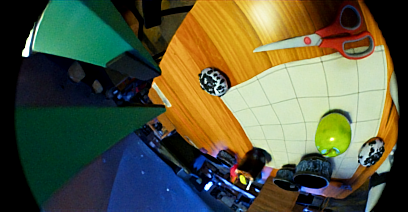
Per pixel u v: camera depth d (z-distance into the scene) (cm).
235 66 21.2
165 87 58.2
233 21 14.1
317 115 13.8
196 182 682.2
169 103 73.2
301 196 45.8
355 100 5.7
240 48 17.5
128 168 329.2
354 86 5.2
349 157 8.7
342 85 7.2
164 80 52.3
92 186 84.2
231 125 38.8
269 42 13.1
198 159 173.4
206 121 51.6
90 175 97.8
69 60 131.5
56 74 84.4
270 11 9.2
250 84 21.7
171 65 37.7
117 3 87.8
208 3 13.5
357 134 6.4
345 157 9.9
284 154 27.9
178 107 66.3
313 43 7.7
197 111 50.7
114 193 152.8
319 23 5.4
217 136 55.6
